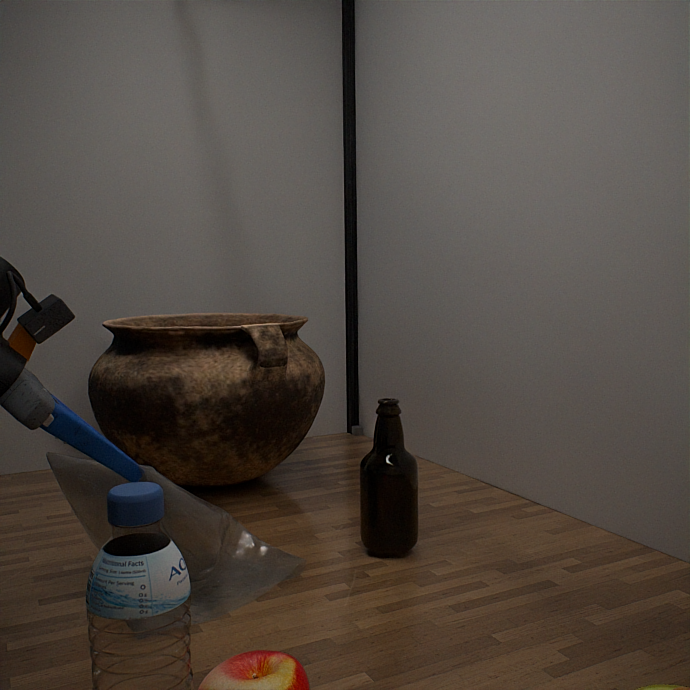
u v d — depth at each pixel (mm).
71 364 1300
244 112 1406
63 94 1257
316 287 1506
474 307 1177
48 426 675
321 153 1487
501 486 1142
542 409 1049
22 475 1258
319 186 1491
